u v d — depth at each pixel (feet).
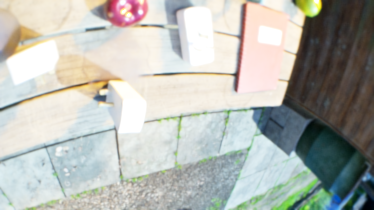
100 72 0.844
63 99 0.841
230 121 5.107
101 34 0.709
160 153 4.757
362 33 1.940
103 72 0.851
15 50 0.529
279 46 1.122
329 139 4.103
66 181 3.972
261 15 0.886
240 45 1.049
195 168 5.776
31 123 0.822
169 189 5.916
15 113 0.736
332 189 4.291
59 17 0.554
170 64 0.983
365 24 1.768
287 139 5.375
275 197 12.286
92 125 1.026
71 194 4.279
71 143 3.461
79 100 0.891
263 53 1.121
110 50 0.786
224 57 1.082
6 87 0.627
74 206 4.568
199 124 4.684
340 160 3.802
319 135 4.325
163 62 0.957
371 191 3.097
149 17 0.741
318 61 3.316
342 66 2.782
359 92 2.631
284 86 1.518
